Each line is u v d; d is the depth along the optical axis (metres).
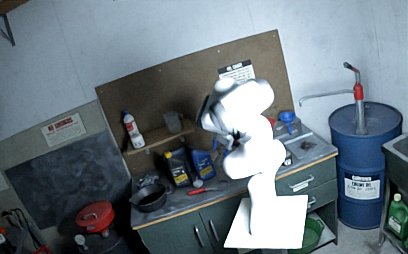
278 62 2.087
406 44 1.686
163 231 1.732
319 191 1.866
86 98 1.927
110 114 1.983
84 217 1.799
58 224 2.210
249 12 1.935
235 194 1.715
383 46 1.947
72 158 2.042
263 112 2.206
